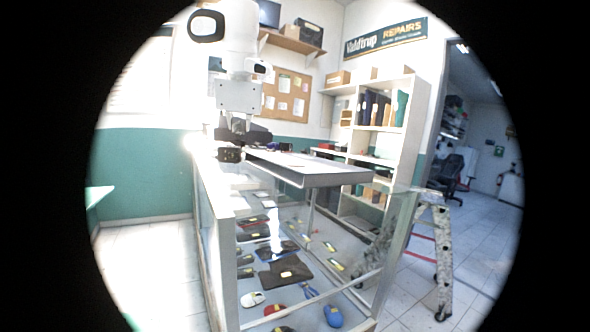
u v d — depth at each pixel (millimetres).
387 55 1933
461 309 1214
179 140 1884
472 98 5224
